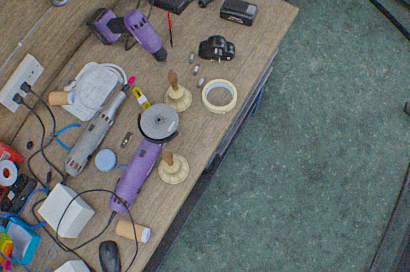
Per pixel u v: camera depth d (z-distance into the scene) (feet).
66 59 3.085
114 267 2.428
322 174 5.641
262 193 5.524
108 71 3.084
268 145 5.800
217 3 3.389
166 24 3.284
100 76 3.066
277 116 5.982
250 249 5.215
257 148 5.779
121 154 2.821
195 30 3.258
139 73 3.084
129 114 2.944
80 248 2.538
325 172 5.654
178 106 2.915
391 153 5.786
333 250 5.202
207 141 2.872
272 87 6.174
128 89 3.027
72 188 2.709
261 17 3.333
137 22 2.567
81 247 2.542
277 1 3.422
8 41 2.165
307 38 6.587
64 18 2.703
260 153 5.751
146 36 2.705
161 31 3.252
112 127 2.901
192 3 3.386
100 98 2.987
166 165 2.599
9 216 2.534
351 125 5.956
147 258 2.541
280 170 5.657
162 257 4.615
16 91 2.441
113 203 2.480
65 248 2.530
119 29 2.814
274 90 6.154
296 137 5.857
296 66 6.343
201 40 3.216
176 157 2.745
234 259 5.158
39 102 2.980
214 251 5.197
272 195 5.514
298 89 6.174
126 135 2.850
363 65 6.417
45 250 2.511
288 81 6.225
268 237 5.282
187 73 3.088
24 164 2.765
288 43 6.524
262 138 5.840
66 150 2.822
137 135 2.880
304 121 5.961
